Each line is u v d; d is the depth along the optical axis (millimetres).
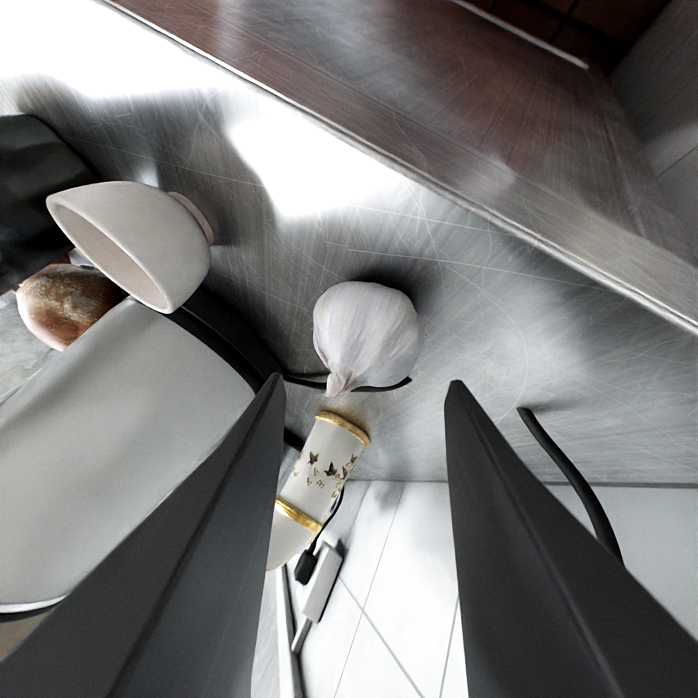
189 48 80
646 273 81
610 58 532
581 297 79
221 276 175
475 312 101
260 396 69
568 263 74
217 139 98
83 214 95
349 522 473
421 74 178
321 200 96
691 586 101
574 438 129
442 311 108
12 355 2018
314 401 287
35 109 136
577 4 506
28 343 2084
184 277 122
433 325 117
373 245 100
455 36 282
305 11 185
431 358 135
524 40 415
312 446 272
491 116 170
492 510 52
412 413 194
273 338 211
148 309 198
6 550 139
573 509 153
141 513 191
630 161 193
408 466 303
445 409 79
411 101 147
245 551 60
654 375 86
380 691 206
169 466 194
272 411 71
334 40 168
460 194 78
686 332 73
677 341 76
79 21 89
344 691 243
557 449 119
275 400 73
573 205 93
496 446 55
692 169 211
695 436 96
